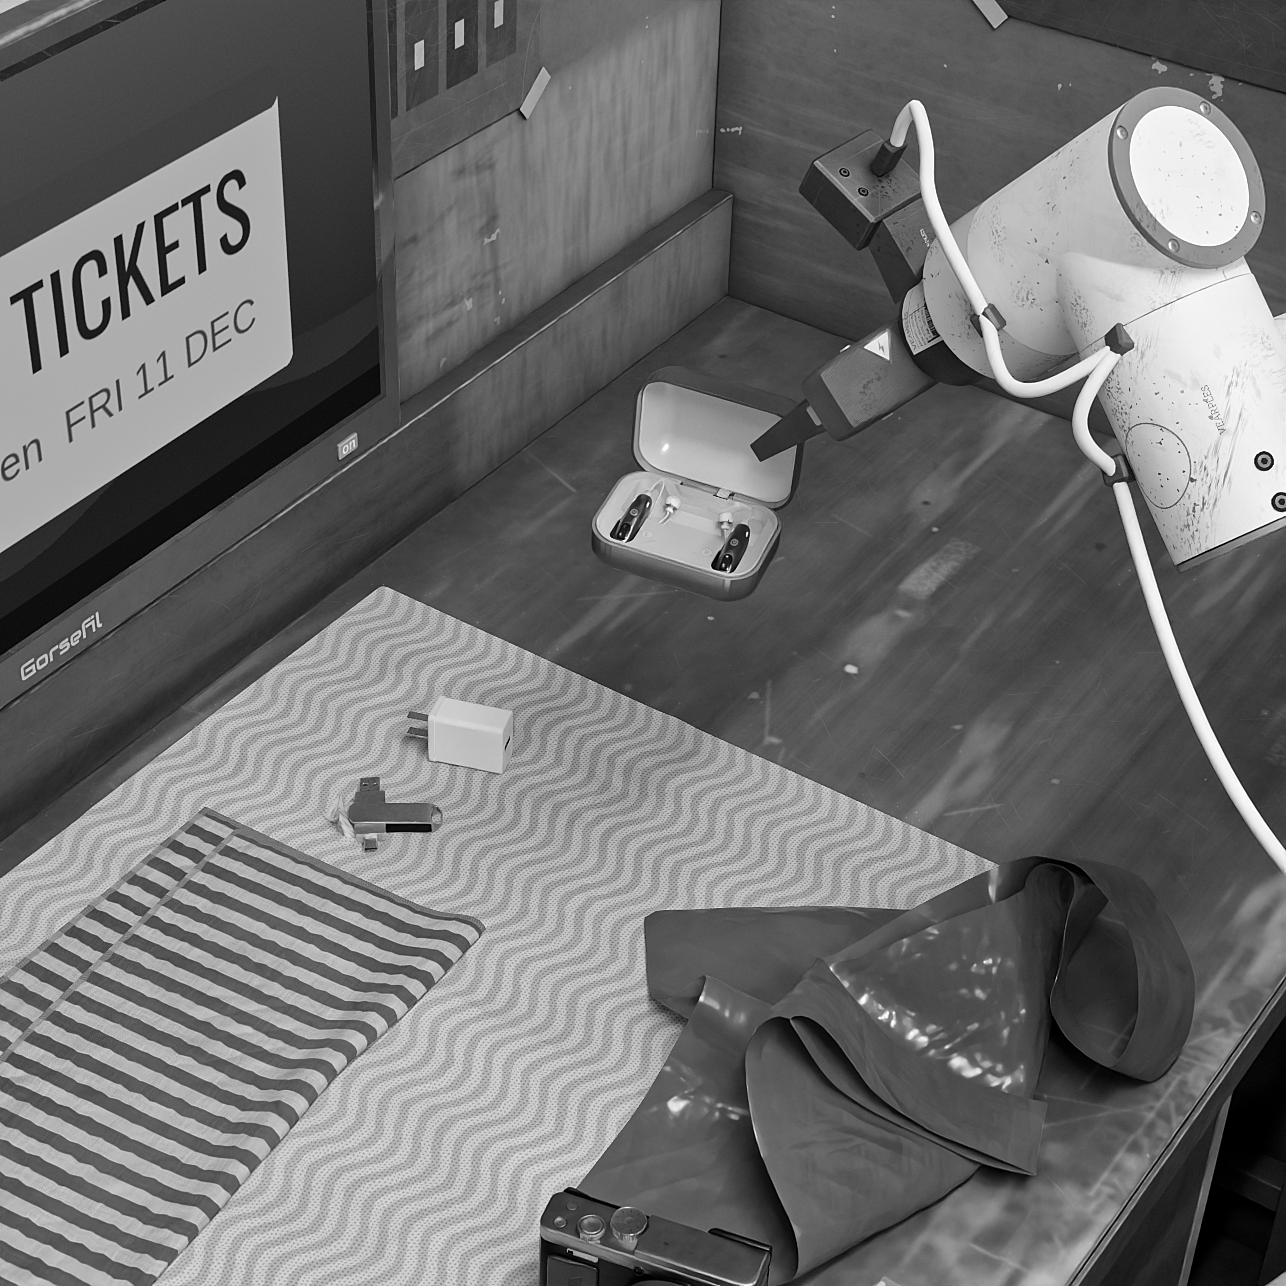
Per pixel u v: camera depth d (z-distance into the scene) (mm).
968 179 1949
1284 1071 2214
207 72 1250
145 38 1206
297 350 1392
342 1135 1426
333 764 1664
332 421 1443
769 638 1780
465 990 1513
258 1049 1470
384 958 1527
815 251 2063
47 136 1176
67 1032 1476
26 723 1579
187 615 1675
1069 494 1923
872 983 1467
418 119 1722
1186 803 1660
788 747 1692
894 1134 1398
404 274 1780
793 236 2068
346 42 1330
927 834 1629
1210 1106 1478
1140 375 1106
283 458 1417
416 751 1676
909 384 1231
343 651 1754
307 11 1296
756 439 1387
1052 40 1851
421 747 1680
